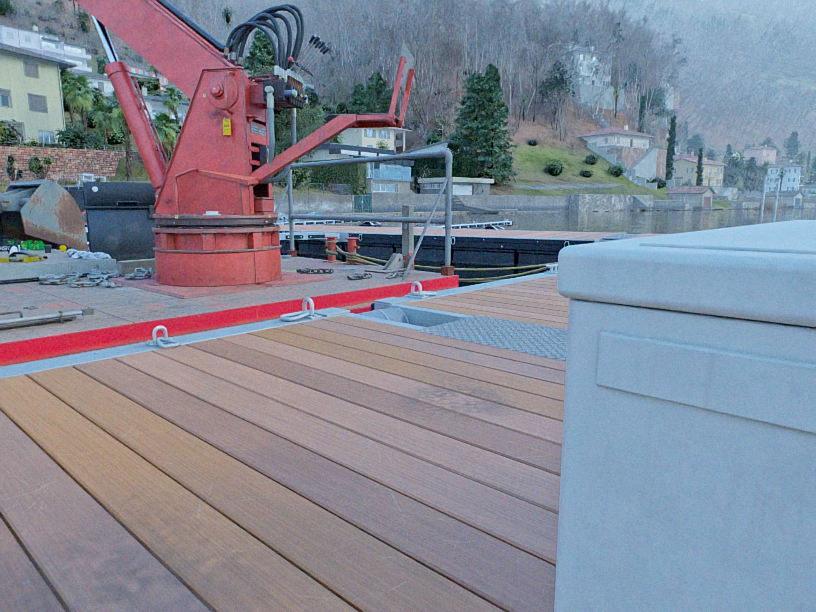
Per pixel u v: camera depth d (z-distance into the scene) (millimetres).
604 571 431
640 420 397
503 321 2871
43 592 877
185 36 4019
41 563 949
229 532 1036
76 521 1074
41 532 1038
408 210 5131
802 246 375
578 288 409
